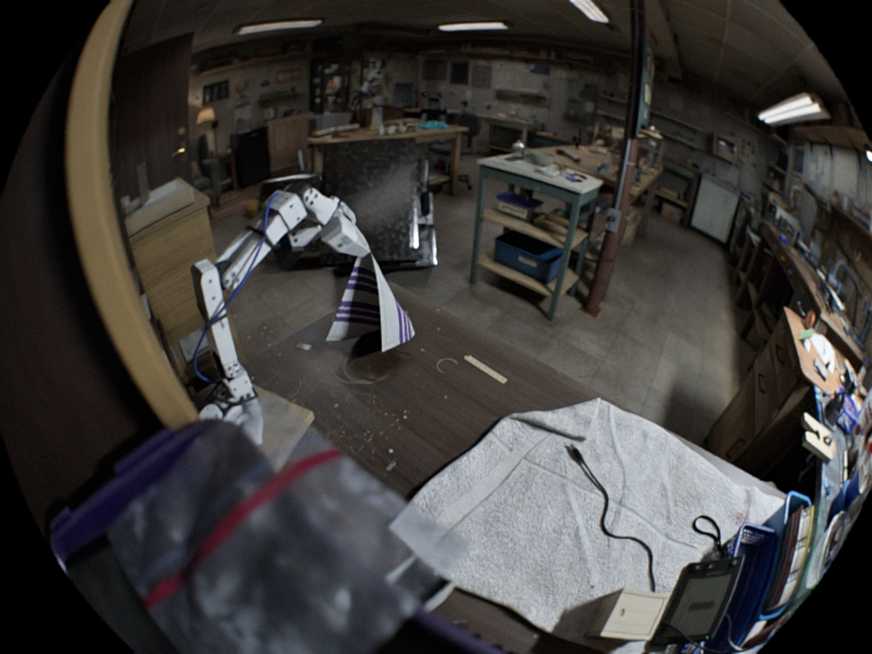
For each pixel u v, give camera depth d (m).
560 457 0.457
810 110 0.600
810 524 0.145
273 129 3.973
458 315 1.949
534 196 3.808
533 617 0.260
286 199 0.361
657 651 0.160
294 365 0.582
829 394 0.368
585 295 2.188
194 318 1.199
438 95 5.628
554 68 4.213
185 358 1.357
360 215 1.788
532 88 4.662
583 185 1.536
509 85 4.876
